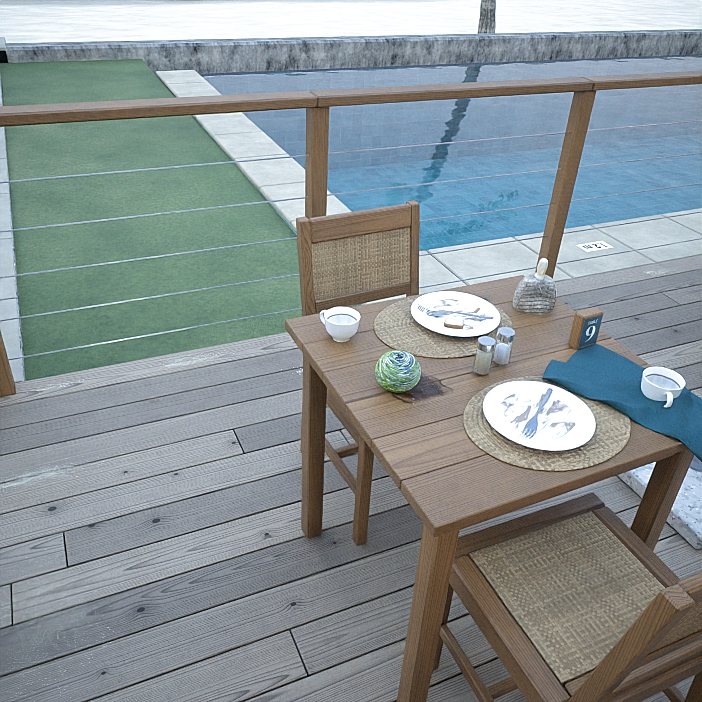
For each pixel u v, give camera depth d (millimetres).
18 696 1653
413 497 1240
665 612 946
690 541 2150
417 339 1680
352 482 2037
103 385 2705
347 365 1581
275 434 2507
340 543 2096
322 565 2023
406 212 2123
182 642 1793
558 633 1360
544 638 1349
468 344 1672
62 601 1879
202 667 1738
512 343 1697
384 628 1857
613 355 1671
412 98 2648
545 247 3422
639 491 2315
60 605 1868
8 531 2073
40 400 2607
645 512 1638
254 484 2289
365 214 2058
